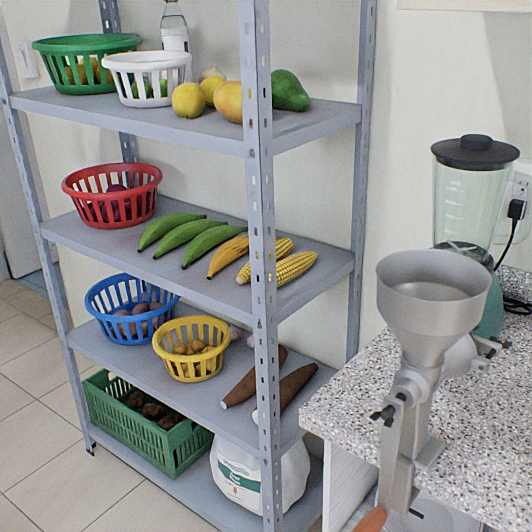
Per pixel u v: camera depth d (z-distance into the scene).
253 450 1.377
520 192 1.081
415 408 0.759
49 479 1.946
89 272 2.334
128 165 1.727
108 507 1.838
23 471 1.980
